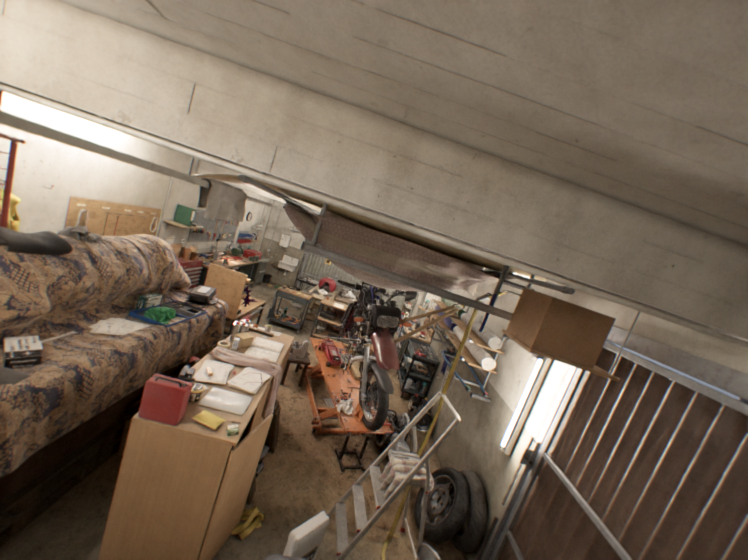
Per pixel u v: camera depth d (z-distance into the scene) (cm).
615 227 107.9
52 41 102.2
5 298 150.2
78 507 203.3
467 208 107.8
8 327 154.6
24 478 173.6
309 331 659.9
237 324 285.6
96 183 358.9
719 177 72.4
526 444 236.4
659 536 134.7
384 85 83.1
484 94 71.6
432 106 85.6
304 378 456.8
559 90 61.6
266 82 103.0
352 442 357.9
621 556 143.9
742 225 92.9
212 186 150.2
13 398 130.7
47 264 171.7
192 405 188.0
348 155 105.9
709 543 118.8
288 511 249.6
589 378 200.0
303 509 255.7
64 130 307.3
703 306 111.3
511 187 106.5
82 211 346.9
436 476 298.0
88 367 165.6
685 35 42.0
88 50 102.4
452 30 55.5
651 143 68.4
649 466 148.4
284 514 246.1
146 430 166.2
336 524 231.2
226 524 202.3
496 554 224.3
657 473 143.1
